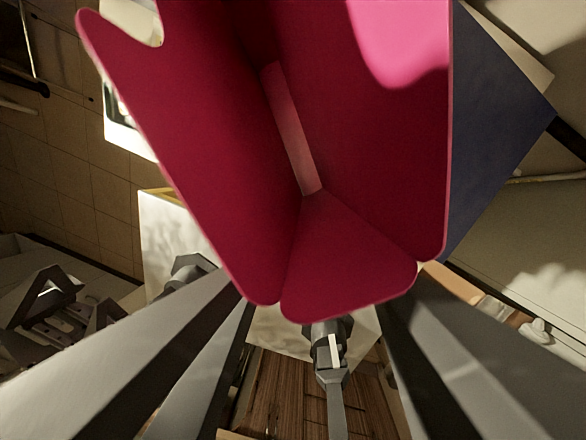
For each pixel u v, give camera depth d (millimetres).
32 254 1307
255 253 51
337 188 146
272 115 281
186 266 465
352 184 92
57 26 920
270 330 557
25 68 998
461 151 234
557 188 434
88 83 1029
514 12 211
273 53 238
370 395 1579
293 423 1151
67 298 152
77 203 1363
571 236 383
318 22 67
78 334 160
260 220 66
